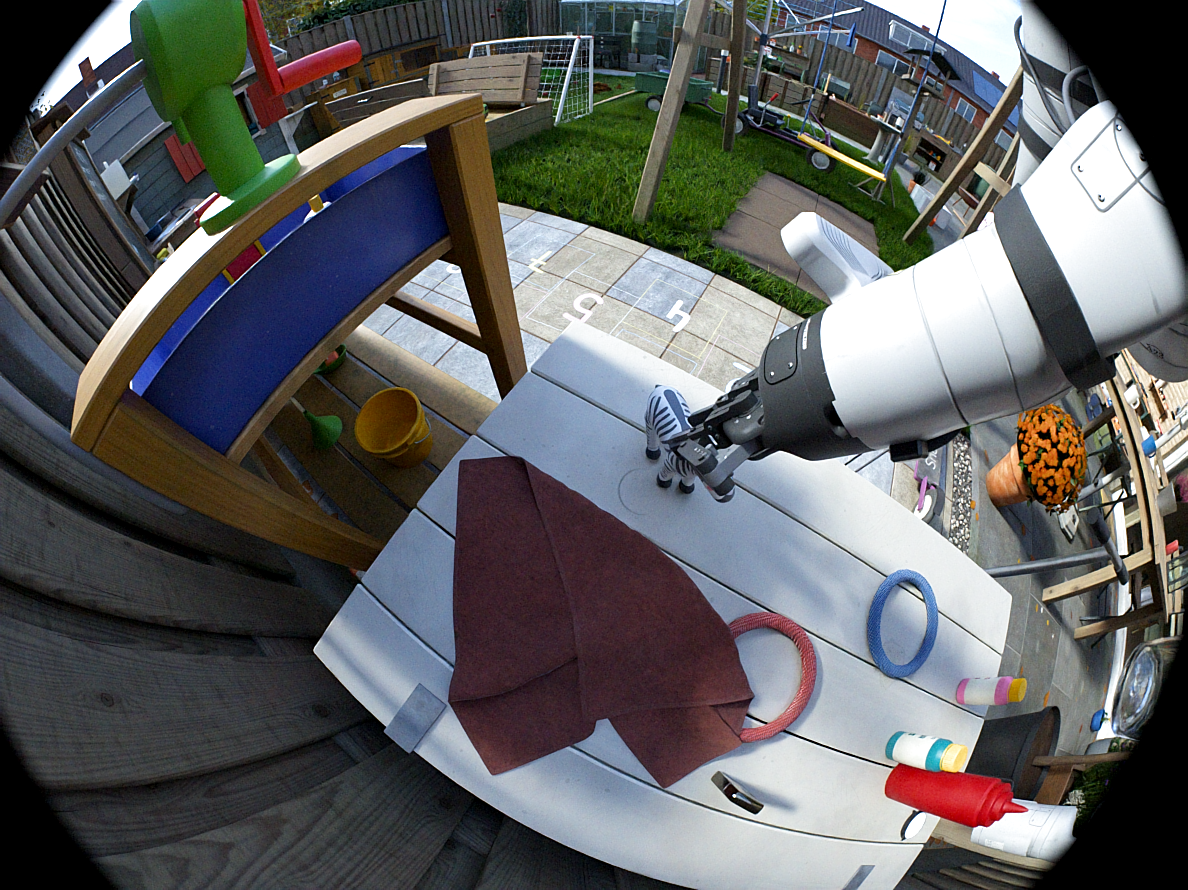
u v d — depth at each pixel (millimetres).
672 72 923
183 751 94
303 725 249
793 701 260
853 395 118
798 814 200
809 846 173
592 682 274
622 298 1224
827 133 1831
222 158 111
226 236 132
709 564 336
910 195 2230
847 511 351
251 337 222
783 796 215
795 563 330
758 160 2011
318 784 204
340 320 308
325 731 268
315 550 346
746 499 364
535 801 233
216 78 62
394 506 720
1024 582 652
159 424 146
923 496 789
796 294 1215
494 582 329
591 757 259
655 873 185
